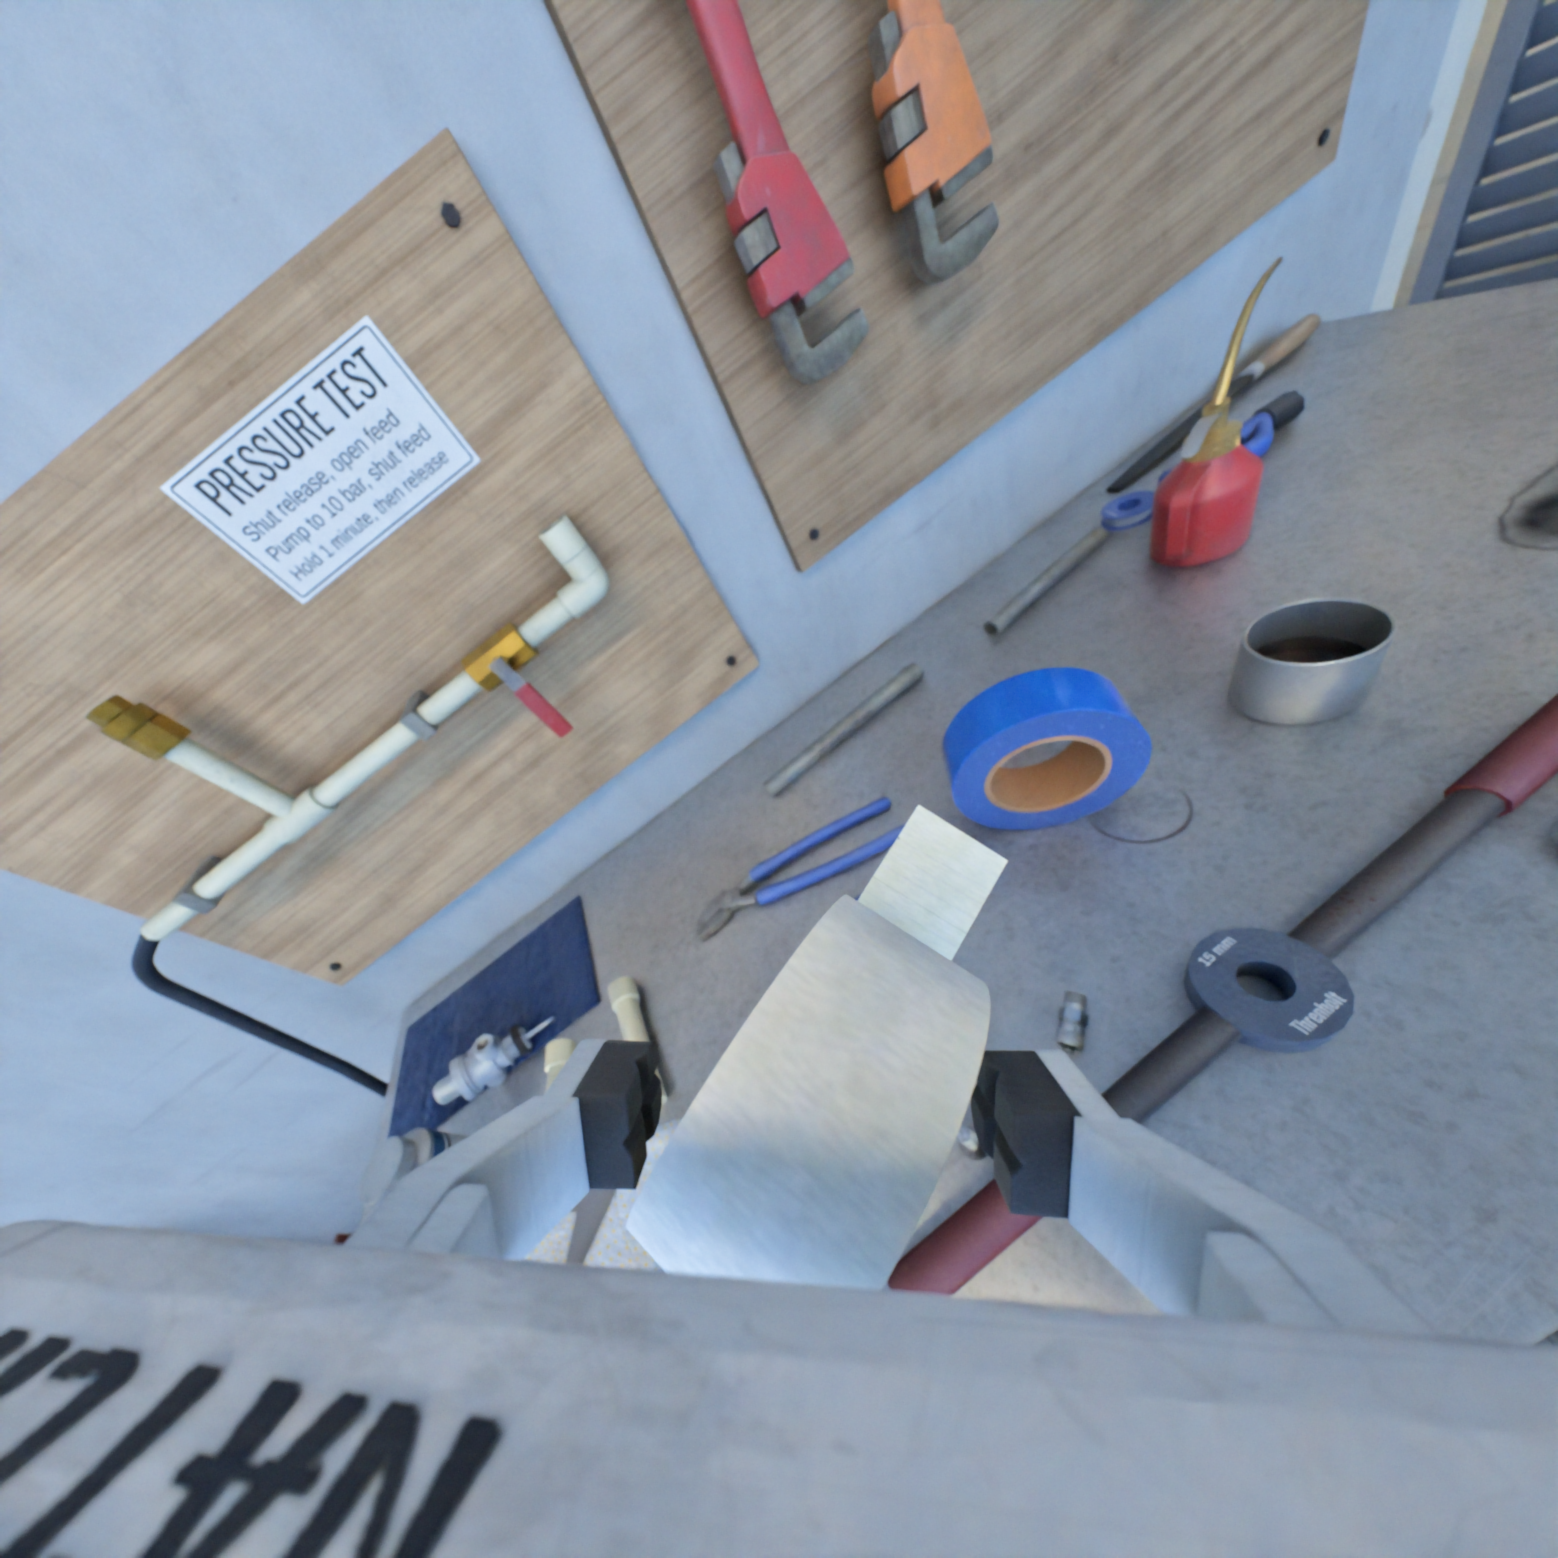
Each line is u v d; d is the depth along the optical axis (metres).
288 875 0.537
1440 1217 0.216
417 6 0.305
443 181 0.330
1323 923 0.276
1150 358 0.611
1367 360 0.557
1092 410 0.620
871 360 0.484
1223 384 0.421
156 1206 0.752
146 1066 0.620
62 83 0.277
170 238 0.316
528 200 0.362
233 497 0.371
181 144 0.300
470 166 0.332
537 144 0.350
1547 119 1.044
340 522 0.401
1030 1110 0.072
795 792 0.587
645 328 0.423
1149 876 0.351
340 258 0.331
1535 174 1.081
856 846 0.494
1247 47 0.461
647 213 0.375
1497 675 0.323
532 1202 0.073
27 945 0.499
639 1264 0.350
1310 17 0.467
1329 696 0.339
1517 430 0.419
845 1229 0.066
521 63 0.329
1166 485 0.479
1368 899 0.273
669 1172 0.075
